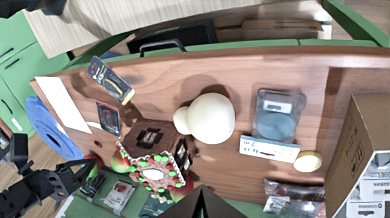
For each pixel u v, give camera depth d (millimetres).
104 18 480
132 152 352
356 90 225
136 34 973
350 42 284
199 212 102
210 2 376
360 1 682
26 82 1162
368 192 201
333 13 491
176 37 913
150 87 354
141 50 406
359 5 696
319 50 224
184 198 99
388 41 250
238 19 765
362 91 222
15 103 1088
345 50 210
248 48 272
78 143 684
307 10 642
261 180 437
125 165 465
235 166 431
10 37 1006
